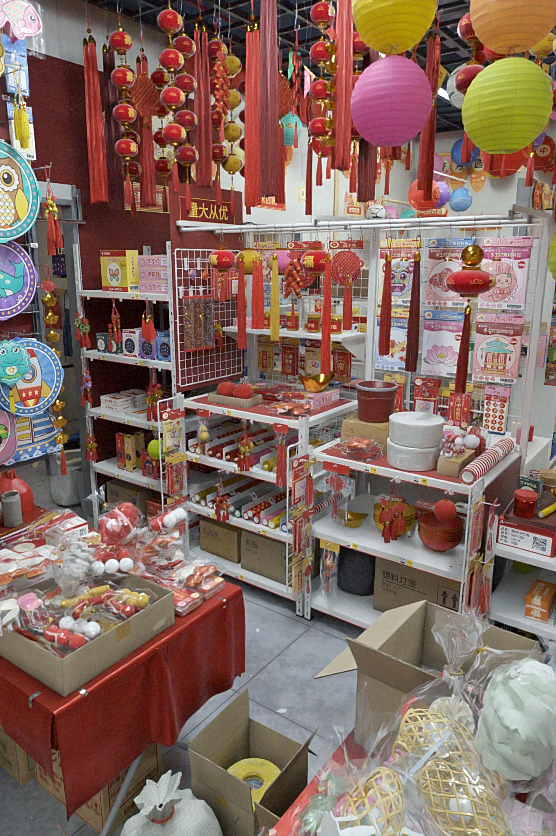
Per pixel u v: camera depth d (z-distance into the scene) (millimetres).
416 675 1183
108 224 3906
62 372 2029
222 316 3601
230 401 3249
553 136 6436
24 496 2627
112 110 3467
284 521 3190
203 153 3245
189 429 3521
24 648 1602
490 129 1689
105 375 4067
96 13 3616
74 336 3909
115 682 1635
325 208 5937
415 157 7348
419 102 1758
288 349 3597
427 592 2825
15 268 1957
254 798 1858
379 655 1222
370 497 3419
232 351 3716
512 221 2478
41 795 2113
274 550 3254
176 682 1851
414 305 2504
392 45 1904
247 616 3181
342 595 3159
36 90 3385
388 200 6377
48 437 2155
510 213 2223
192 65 4187
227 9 3659
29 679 1601
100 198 3469
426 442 2618
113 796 1951
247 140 3081
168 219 4313
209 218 3389
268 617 3172
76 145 3637
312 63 5417
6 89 1949
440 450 2710
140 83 3233
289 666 2789
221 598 1984
